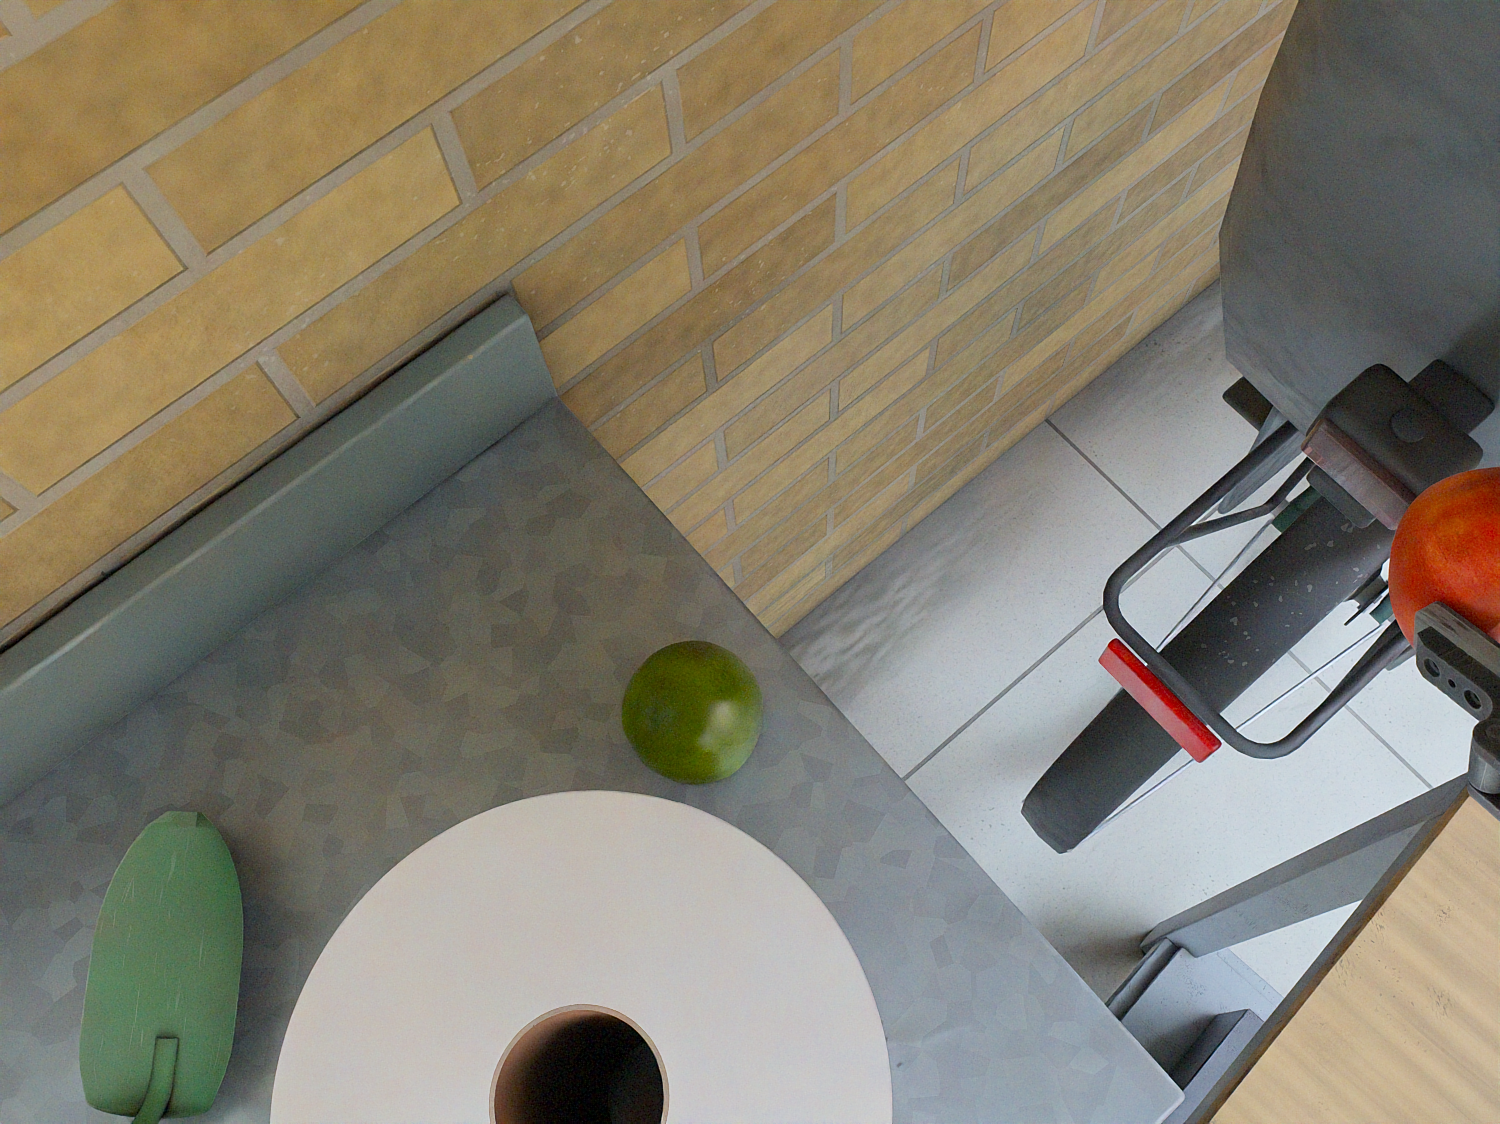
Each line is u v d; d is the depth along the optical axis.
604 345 0.841
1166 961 1.349
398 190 0.616
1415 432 0.528
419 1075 0.429
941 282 1.139
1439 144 0.468
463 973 0.439
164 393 0.611
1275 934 1.486
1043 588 1.636
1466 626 0.412
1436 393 0.574
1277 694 1.580
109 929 0.673
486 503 0.778
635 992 0.435
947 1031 0.669
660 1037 0.430
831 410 1.186
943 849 0.700
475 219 0.668
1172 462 1.688
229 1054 0.656
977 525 1.667
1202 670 0.973
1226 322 0.760
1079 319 1.490
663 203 0.769
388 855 0.709
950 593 1.638
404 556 0.768
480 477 0.783
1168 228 1.464
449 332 0.722
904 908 0.690
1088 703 1.584
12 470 0.583
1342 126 0.515
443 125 0.605
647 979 0.436
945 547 1.659
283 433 0.690
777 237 0.889
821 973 0.436
